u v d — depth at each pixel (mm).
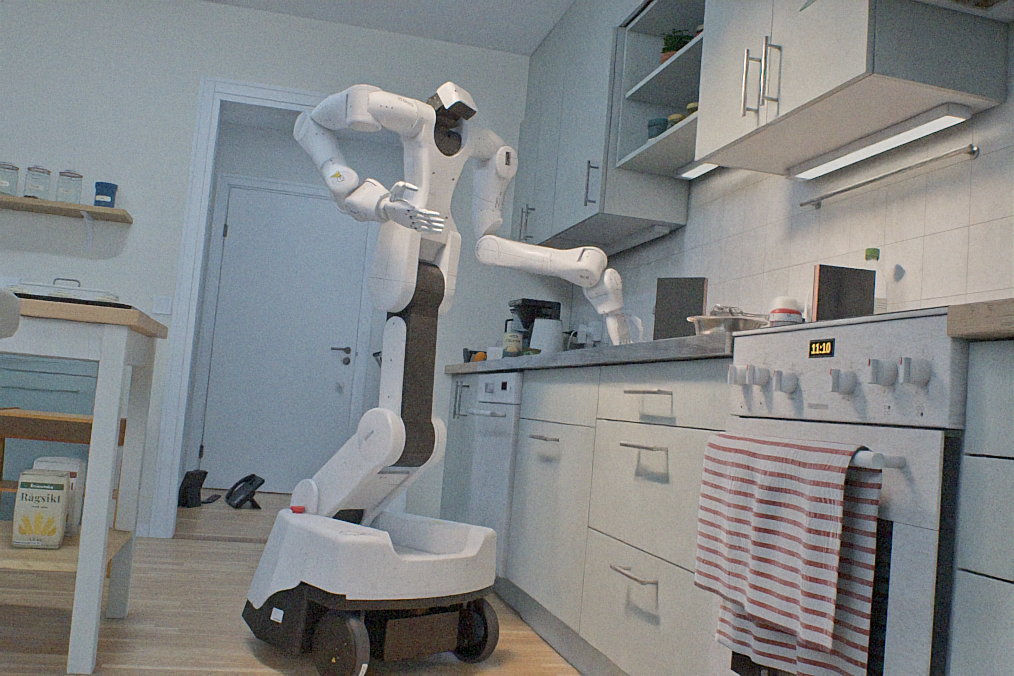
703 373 1943
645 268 3868
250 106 4512
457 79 4723
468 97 2655
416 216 2383
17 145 4206
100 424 2277
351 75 4594
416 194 2617
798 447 1391
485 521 3557
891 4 1908
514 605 3419
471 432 4062
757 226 2981
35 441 3763
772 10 2294
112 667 2313
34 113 4231
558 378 2918
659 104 3493
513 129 4781
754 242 2990
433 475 4592
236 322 6447
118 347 2296
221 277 6438
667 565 2015
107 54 4321
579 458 2648
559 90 4119
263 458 6444
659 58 3503
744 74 2312
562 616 2649
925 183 2201
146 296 4311
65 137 4258
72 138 4266
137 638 2594
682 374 2042
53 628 2607
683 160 3277
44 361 3784
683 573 1936
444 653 2741
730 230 3161
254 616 2586
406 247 2549
